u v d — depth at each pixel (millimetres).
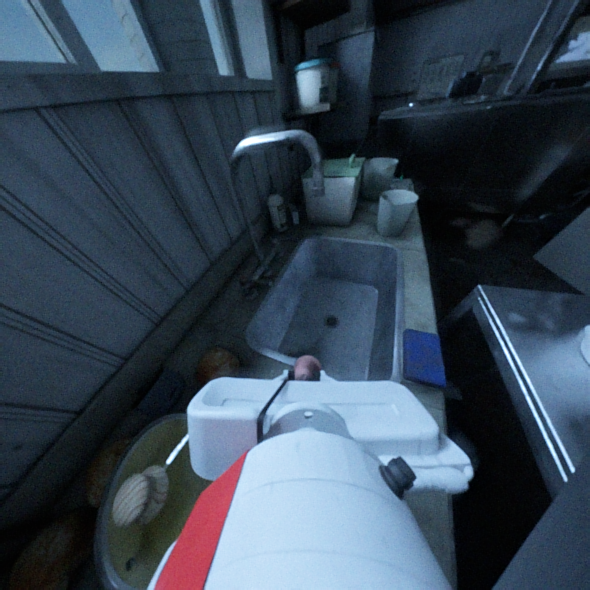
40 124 195
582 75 3396
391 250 581
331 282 793
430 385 288
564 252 1266
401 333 376
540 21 1771
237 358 409
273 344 593
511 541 575
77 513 233
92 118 236
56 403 263
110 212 287
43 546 193
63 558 194
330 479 51
